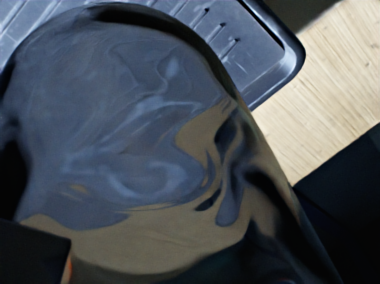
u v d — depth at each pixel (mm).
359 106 420
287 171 440
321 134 426
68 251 71
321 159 443
